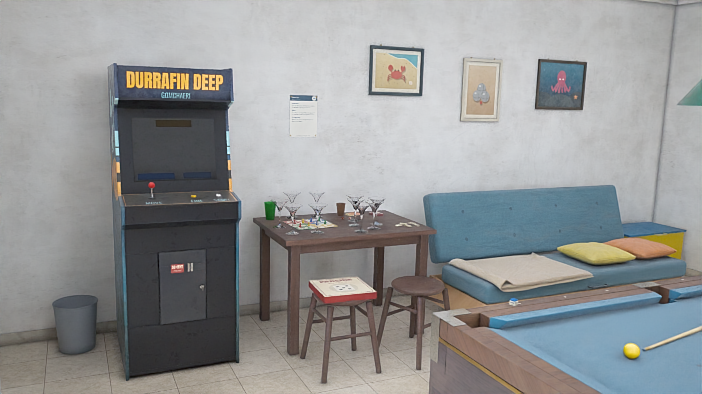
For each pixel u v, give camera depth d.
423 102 4.795
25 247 3.769
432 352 2.208
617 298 2.434
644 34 5.673
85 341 3.720
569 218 4.984
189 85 3.396
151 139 3.449
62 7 3.649
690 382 1.799
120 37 3.808
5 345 3.803
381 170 4.733
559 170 5.497
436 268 5.098
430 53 4.752
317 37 4.346
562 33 5.267
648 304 2.495
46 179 3.758
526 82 5.187
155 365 3.447
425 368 3.646
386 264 4.886
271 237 4.090
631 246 4.676
